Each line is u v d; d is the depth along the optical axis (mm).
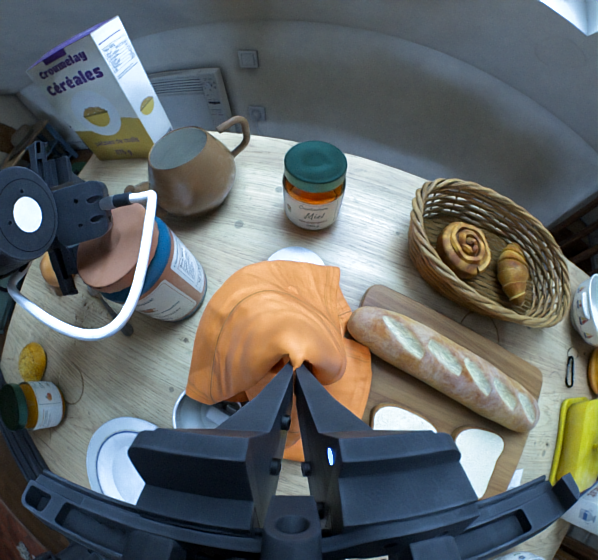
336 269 297
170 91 856
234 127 1089
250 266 233
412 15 327
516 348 290
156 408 306
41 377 316
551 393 267
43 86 198
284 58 676
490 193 270
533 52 212
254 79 804
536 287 294
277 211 355
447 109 644
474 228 288
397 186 355
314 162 248
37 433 303
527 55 237
